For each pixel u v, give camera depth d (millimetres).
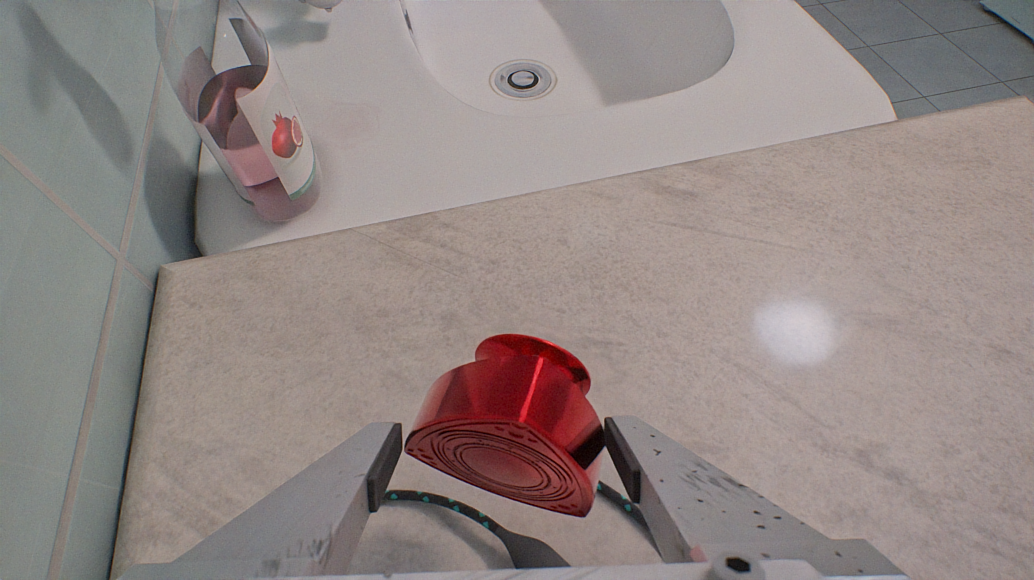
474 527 195
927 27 1924
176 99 346
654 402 221
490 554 190
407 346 238
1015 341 234
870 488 200
